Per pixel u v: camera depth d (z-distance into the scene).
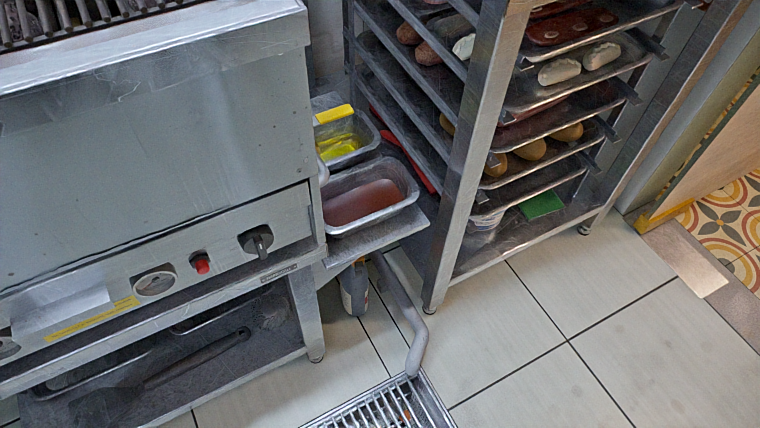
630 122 1.230
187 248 0.549
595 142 1.014
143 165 0.438
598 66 0.879
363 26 1.440
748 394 1.105
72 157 0.399
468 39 0.883
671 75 0.923
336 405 1.068
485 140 0.711
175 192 0.480
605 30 0.728
